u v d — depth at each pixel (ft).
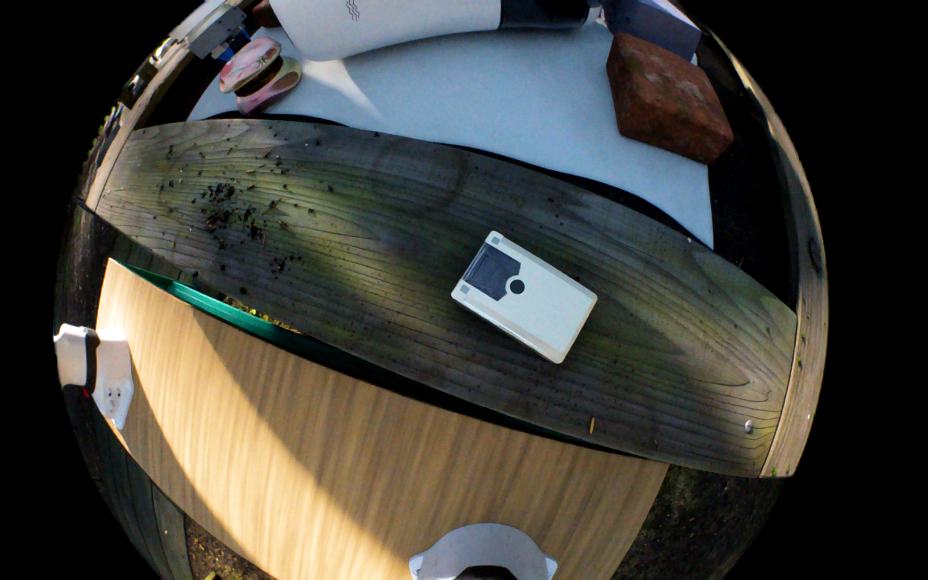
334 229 0.653
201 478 1.397
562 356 0.526
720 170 0.801
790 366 0.489
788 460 0.432
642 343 0.561
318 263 0.648
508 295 0.547
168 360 1.505
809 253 0.498
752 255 0.752
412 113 0.911
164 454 1.445
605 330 0.573
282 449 1.367
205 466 1.402
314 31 0.709
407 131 0.905
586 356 0.571
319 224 0.659
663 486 2.278
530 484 1.239
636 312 0.569
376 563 1.253
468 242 0.620
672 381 0.544
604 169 0.832
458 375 0.592
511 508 1.233
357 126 0.926
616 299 0.577
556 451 1.246
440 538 1.242
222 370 1.449
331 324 0.629
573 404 0.563
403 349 0.608
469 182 0.634
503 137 0.876
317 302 0.638
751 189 0.773
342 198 0.660
